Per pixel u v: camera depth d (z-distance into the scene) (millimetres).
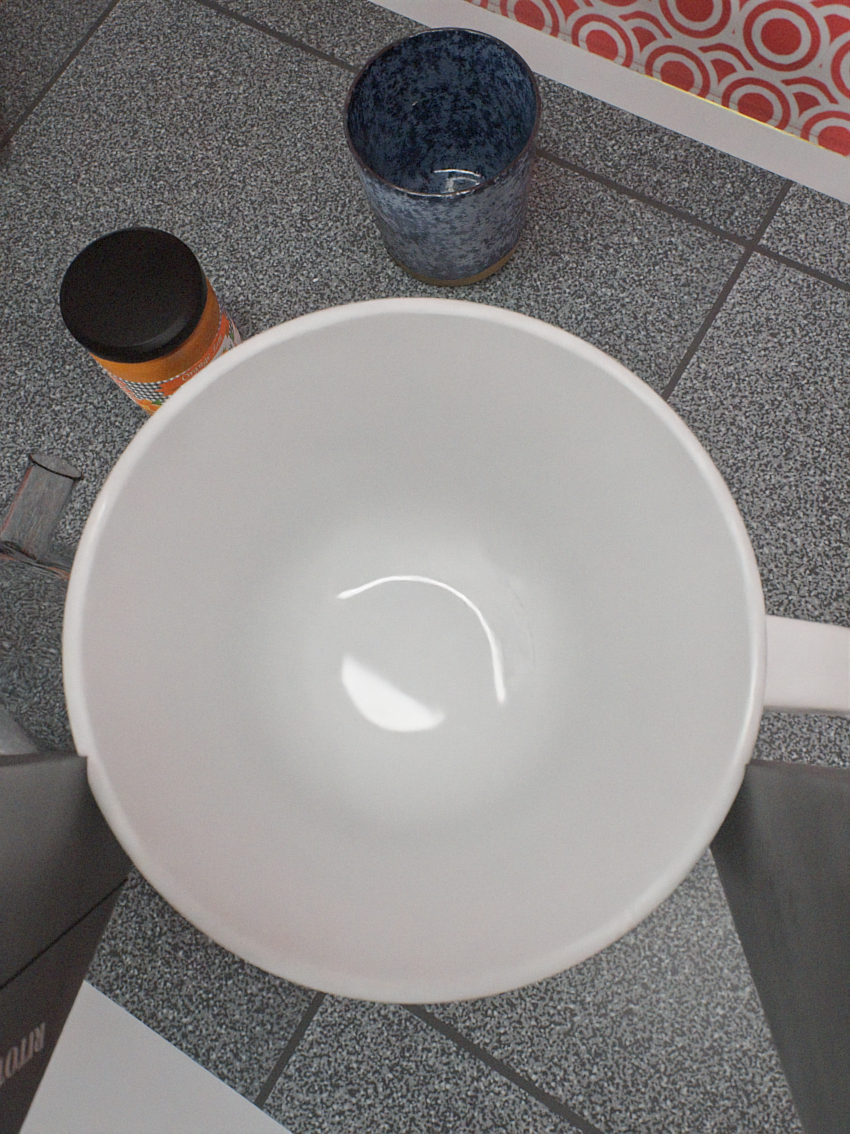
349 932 116
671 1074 374
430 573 190
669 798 120
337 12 530
